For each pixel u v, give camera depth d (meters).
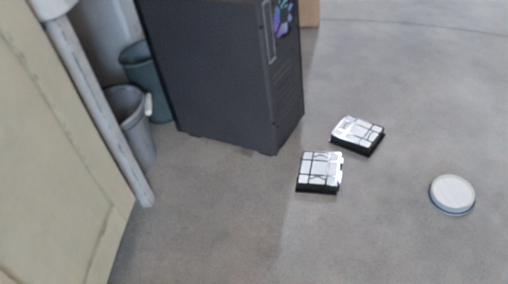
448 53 1.368
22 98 0.477
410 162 1.075
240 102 0.929
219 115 0.997
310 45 1.374
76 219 0.664
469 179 1.050
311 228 0.966
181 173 1.056
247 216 0.983
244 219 0.979
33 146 0.520
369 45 1.377
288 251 0.935
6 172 0.468
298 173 1.010
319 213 0.988
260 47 0.764
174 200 1.010
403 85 1.251
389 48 1.369
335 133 1.087
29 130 0.505
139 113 0.910
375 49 1.363
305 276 0.903
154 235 0.957
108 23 1.030
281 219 0.979
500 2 1.666
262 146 1.045
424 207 1.000
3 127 0.450
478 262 0.924
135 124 0.893
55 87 0.539
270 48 0.812
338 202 1.005
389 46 1.377
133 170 0.875
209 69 0.865
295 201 1.006
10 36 0.431
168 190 1.027
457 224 0.976
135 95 0.962
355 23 1.467
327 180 1.002
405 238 0.954
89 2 0.958
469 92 1.246
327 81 1.256
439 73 1.295
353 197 1.013
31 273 0.543
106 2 0.965
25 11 0.449
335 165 1.027
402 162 1.075
